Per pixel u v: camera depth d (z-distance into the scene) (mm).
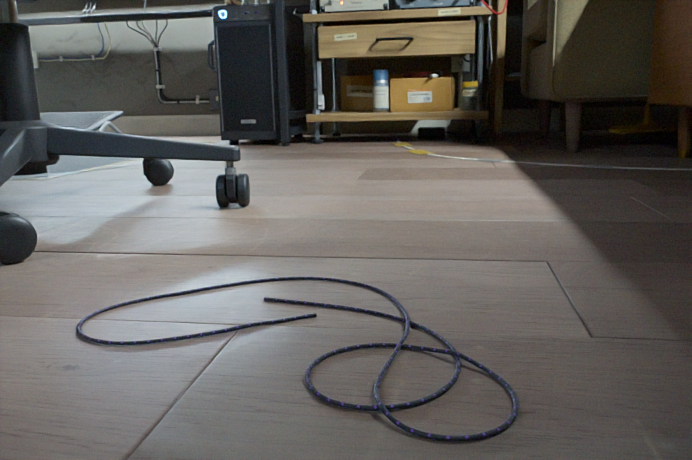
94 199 1021
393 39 1914
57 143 865
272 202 952
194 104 2687
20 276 581
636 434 291
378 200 948
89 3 2664
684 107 1385
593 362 369
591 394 330
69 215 883
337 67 2557
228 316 463
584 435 291
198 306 487
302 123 2385
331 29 1975
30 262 631
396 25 1941
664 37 1356
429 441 289
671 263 574
